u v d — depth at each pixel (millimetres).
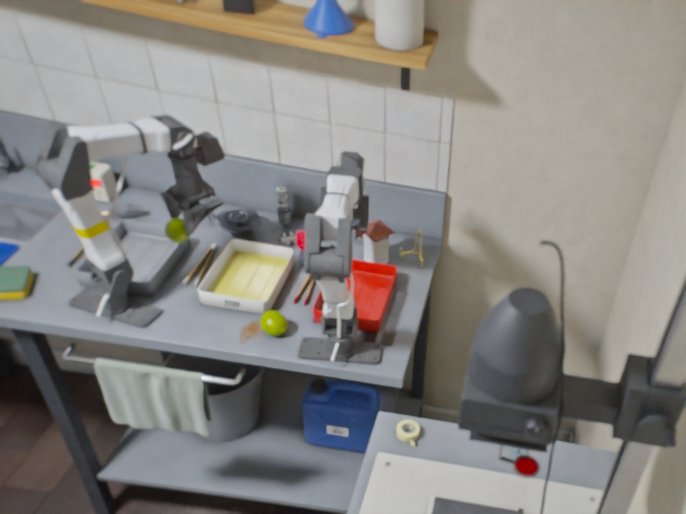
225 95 2012
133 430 2425
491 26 1798
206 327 1840
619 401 1136
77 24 1955
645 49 1789
